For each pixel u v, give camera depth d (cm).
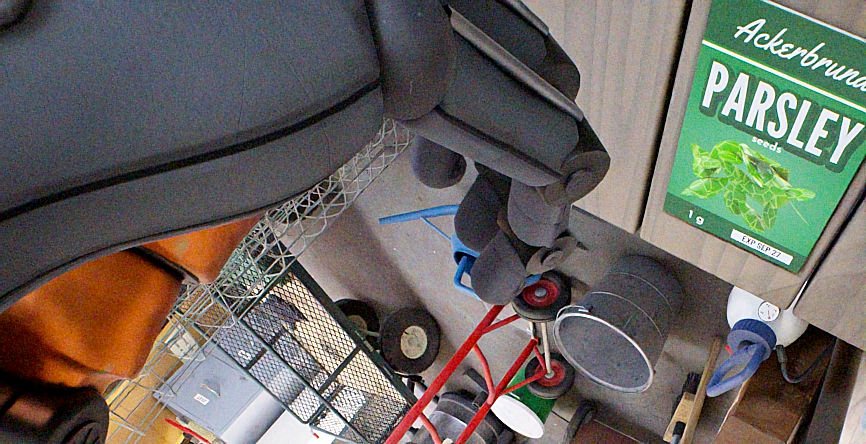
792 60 24.4
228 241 47.7
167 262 44.8
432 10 6.5
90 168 5.1
